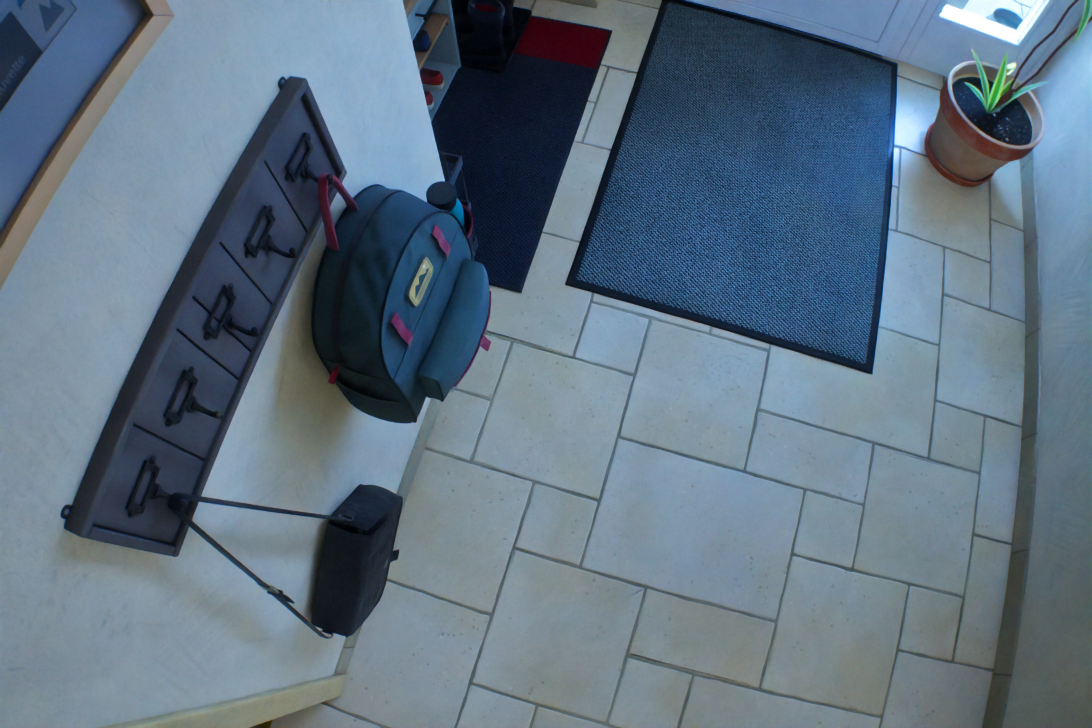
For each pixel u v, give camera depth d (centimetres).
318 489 115.5
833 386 179.9
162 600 73.9
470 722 152.8
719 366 182.8
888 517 167.0
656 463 174.1
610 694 154.5
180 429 68.1
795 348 183.8
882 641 155.9
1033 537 154.4
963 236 195.9
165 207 58.9
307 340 97.0
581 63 220.6
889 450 173.2
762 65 219.8
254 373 84.4
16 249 39.7
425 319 102.0
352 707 154.2
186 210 62.2
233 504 77.9
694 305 188.4
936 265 192.4
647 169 204.6
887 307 187.8
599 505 170.8
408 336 96.8
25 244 43.7
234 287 71.6
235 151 67.1
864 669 153.7
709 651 157.3
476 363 184.7
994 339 183.5
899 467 171.5
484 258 195.0
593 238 196.5
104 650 63.8
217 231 64.8
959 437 173.6
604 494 171.7
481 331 109.7
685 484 172.0
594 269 193.0
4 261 38.9
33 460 49.6
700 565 164.7
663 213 199.0
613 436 176.8
